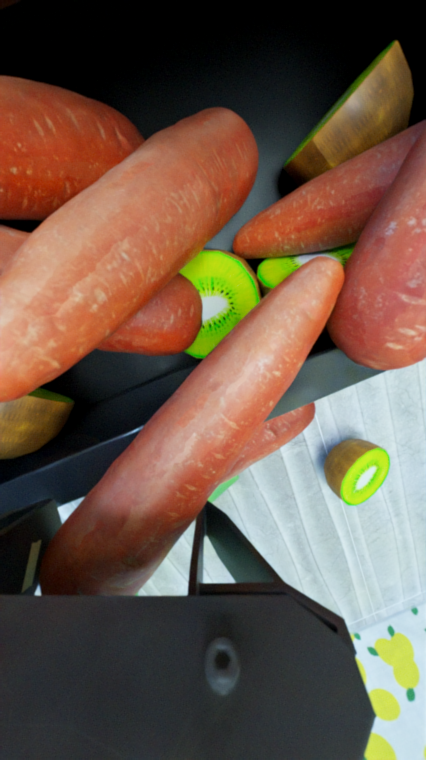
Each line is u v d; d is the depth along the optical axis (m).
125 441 0.114
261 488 0.250
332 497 0.266
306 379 0.116
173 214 0.075
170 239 0.074
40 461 0.119
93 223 0.059
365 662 0.318
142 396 0.150
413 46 0.118
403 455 0.261
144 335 0.103
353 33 0.134
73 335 0.055
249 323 0.083
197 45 0.128
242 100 0.137
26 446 0.117
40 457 0.124
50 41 0.120
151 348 0.110
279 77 0.136
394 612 0.347
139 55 0.126
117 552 0.083
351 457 0.209
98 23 0.121
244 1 0.125
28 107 0.076
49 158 0.082
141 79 0.129
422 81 0.120
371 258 0.077
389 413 0.243
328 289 0.080
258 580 0.084
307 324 0.079
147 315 0.100
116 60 0.126
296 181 0.132
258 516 0.261
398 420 0.247
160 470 0.080
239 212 0.153
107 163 0.099
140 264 0.066
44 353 0.051
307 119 0.143
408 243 0.069
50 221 0.058
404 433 0.253
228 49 0.130
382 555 0.306
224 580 0.284
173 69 0.129
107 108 0.102
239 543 0.089
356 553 0.298
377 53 0.134
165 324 0.104
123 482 0.084
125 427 0.118
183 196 0.079
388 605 0.340
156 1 0.121
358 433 0.245
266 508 0.259
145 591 0.273
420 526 0.299
